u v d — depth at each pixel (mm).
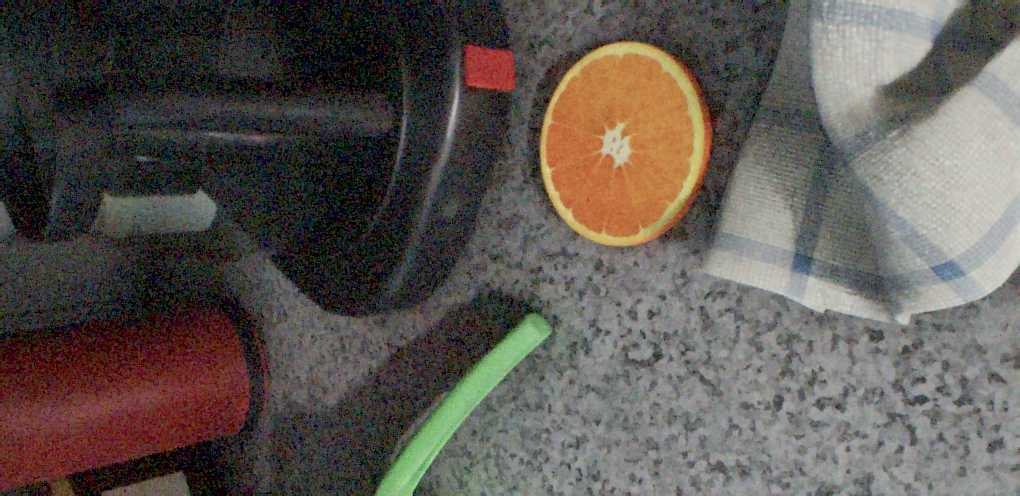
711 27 250
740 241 249
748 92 249
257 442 539
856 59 189
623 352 312
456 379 382
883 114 190
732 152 259
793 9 223
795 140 235
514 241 335
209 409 479
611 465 331
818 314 255
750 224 247
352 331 430
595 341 320
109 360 427
